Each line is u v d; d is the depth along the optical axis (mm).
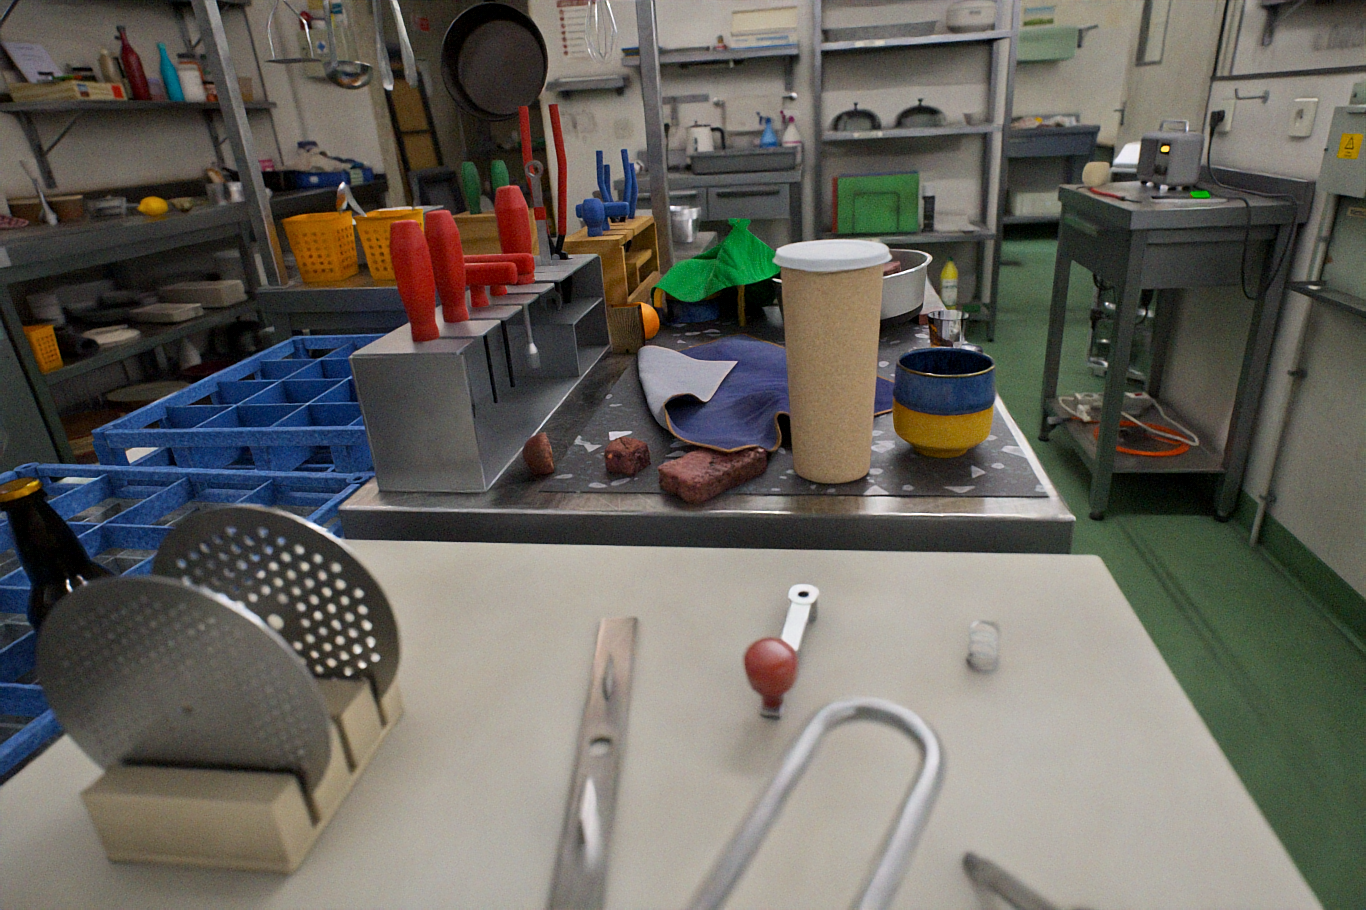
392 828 358
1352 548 1778
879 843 337
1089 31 6473
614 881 327
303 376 1386
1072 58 6560
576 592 528
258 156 4340
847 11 3917
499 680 449
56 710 347
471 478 674
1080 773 365
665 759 387
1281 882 312
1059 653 444
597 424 810
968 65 3935
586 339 1082
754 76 4085
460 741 406
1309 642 1765
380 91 4475
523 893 324
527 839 349
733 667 449
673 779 375
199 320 3188
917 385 656
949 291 4017
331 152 4532
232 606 311
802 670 443
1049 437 2848
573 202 4454
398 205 4663
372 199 4429
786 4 3942
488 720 419
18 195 3195
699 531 629
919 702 414
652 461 717
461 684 448
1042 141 6290
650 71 1383
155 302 3421
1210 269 2045
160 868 347
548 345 945
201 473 968
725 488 651
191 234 3150
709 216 3802
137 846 345
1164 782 358
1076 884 315
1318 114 1898
